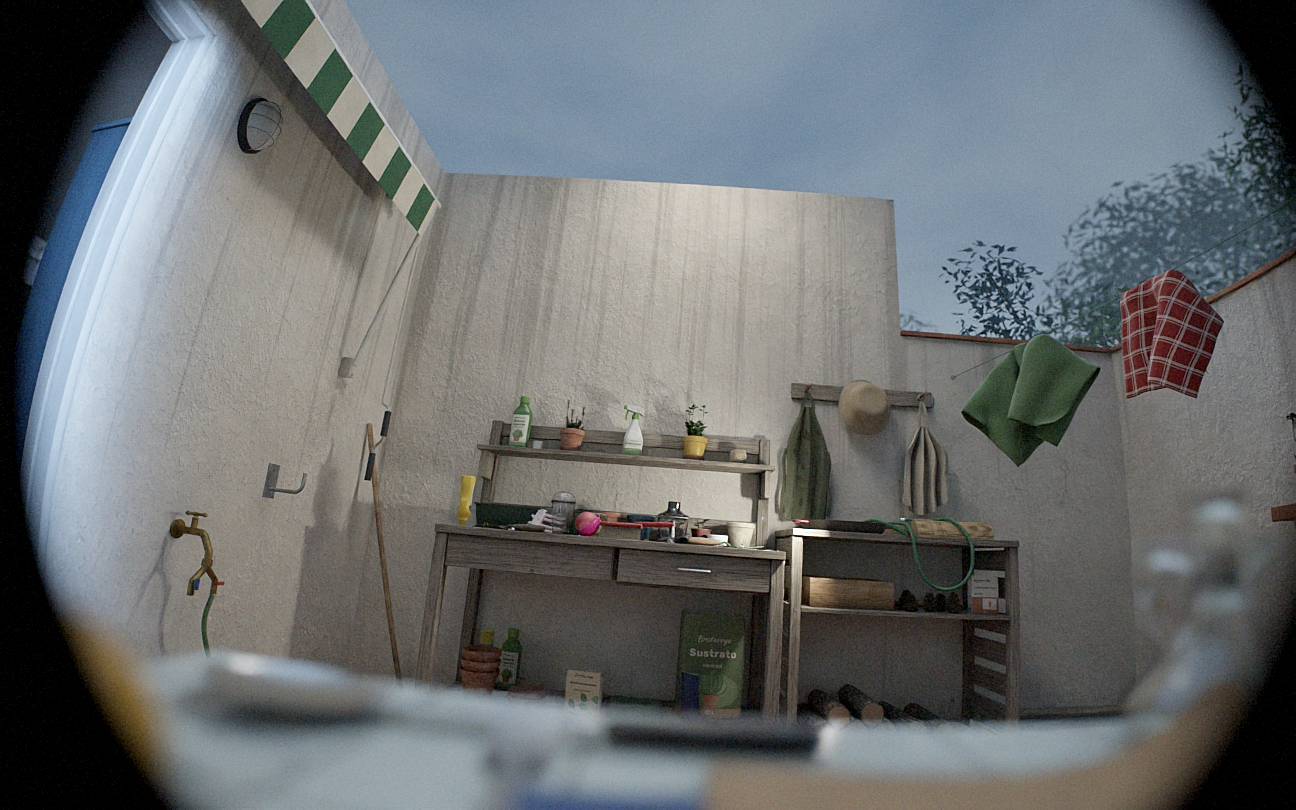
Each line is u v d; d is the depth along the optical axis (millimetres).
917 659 2421
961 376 2771
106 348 1220
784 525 2583
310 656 2136
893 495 2617
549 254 2956
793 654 2053
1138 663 2374
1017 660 2034
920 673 2405
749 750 294
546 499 2617
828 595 2180
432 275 2927
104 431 1226
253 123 1591
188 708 247
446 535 2100
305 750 231
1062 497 2606
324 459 2211
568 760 267
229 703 269
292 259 1927
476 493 2625
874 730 347
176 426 1469
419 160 2791
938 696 2377
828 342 2820
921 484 2537
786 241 2972
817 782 243
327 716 281
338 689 323
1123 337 1732
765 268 2930
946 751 306
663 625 2469
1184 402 2287
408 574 2526
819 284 2905
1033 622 2454
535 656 2434
